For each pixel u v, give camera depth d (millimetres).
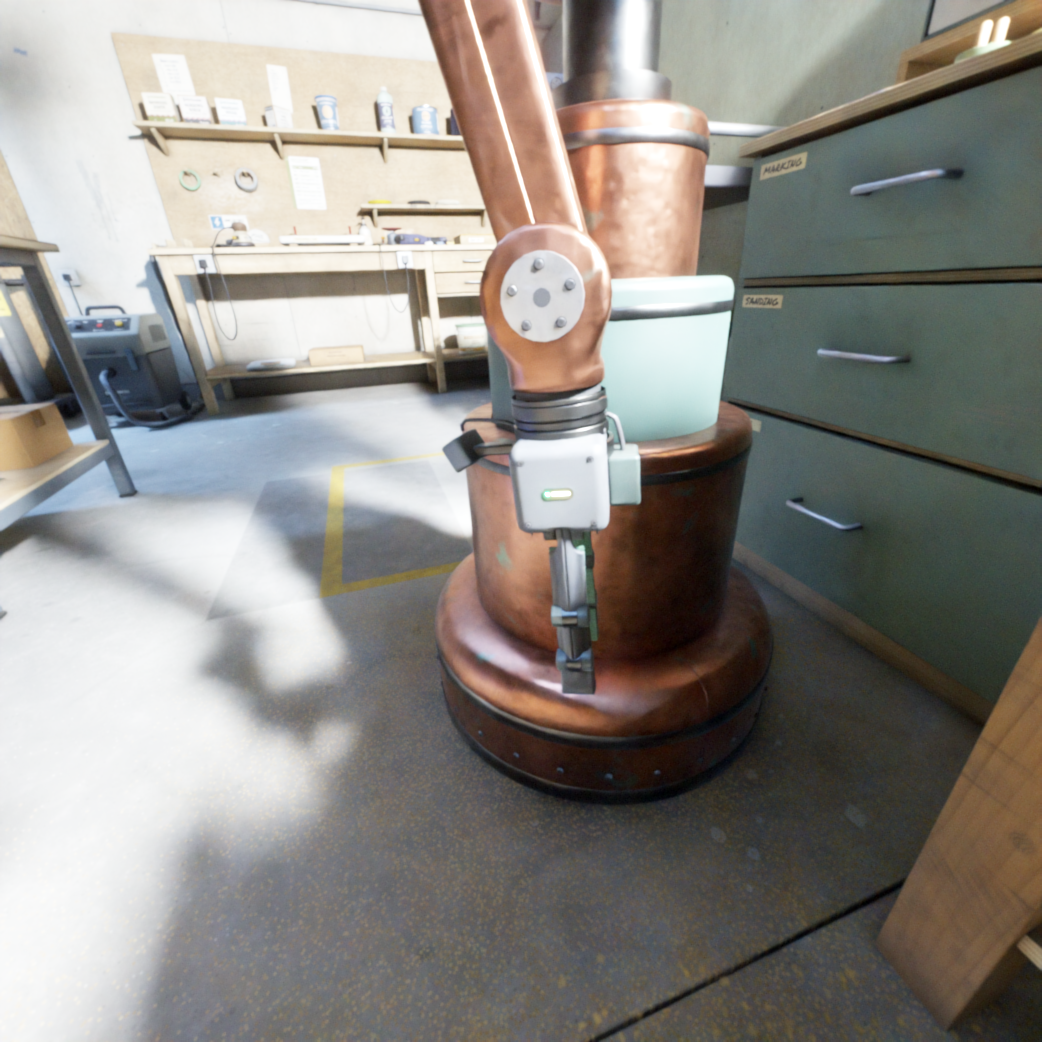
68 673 905
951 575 683
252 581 1176
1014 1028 437
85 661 934
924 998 450
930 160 623
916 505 712
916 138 633
